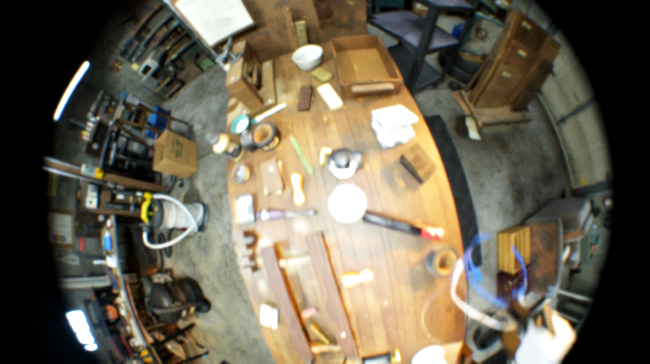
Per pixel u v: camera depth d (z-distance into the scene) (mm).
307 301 475
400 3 1413
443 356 353
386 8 1718
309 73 596
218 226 1547
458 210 1209
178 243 1634
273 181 516
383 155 502
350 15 473
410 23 818
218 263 1494
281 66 630
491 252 1083
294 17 449
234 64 431
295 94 587
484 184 1187
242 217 542
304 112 567
